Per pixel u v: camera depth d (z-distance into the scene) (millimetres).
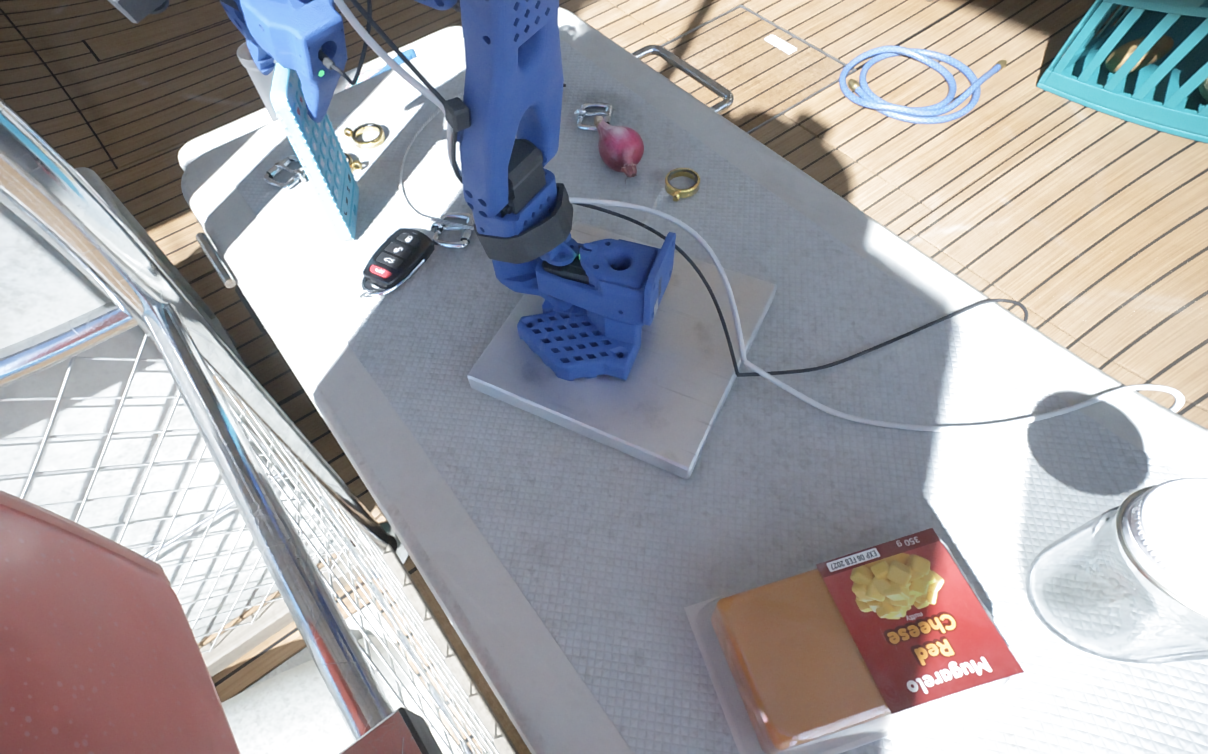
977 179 1449
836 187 1456
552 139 408
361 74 1070
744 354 454
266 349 1308
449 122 348
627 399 458
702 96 1652
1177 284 1267
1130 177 1416
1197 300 1246
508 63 322
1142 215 1360
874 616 353
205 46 1884
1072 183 1420
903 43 1721
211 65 1834
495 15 297
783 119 1585
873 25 1762
